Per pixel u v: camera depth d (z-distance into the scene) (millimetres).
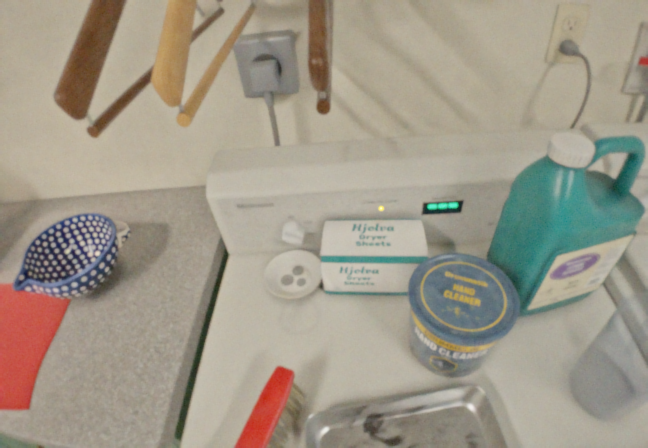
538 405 435
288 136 798
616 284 555
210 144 817
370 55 670
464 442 415
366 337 540
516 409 436
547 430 411
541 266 447
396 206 599
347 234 582
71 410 493
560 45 623
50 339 590
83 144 820
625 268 572
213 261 703
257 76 612
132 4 606
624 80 666
